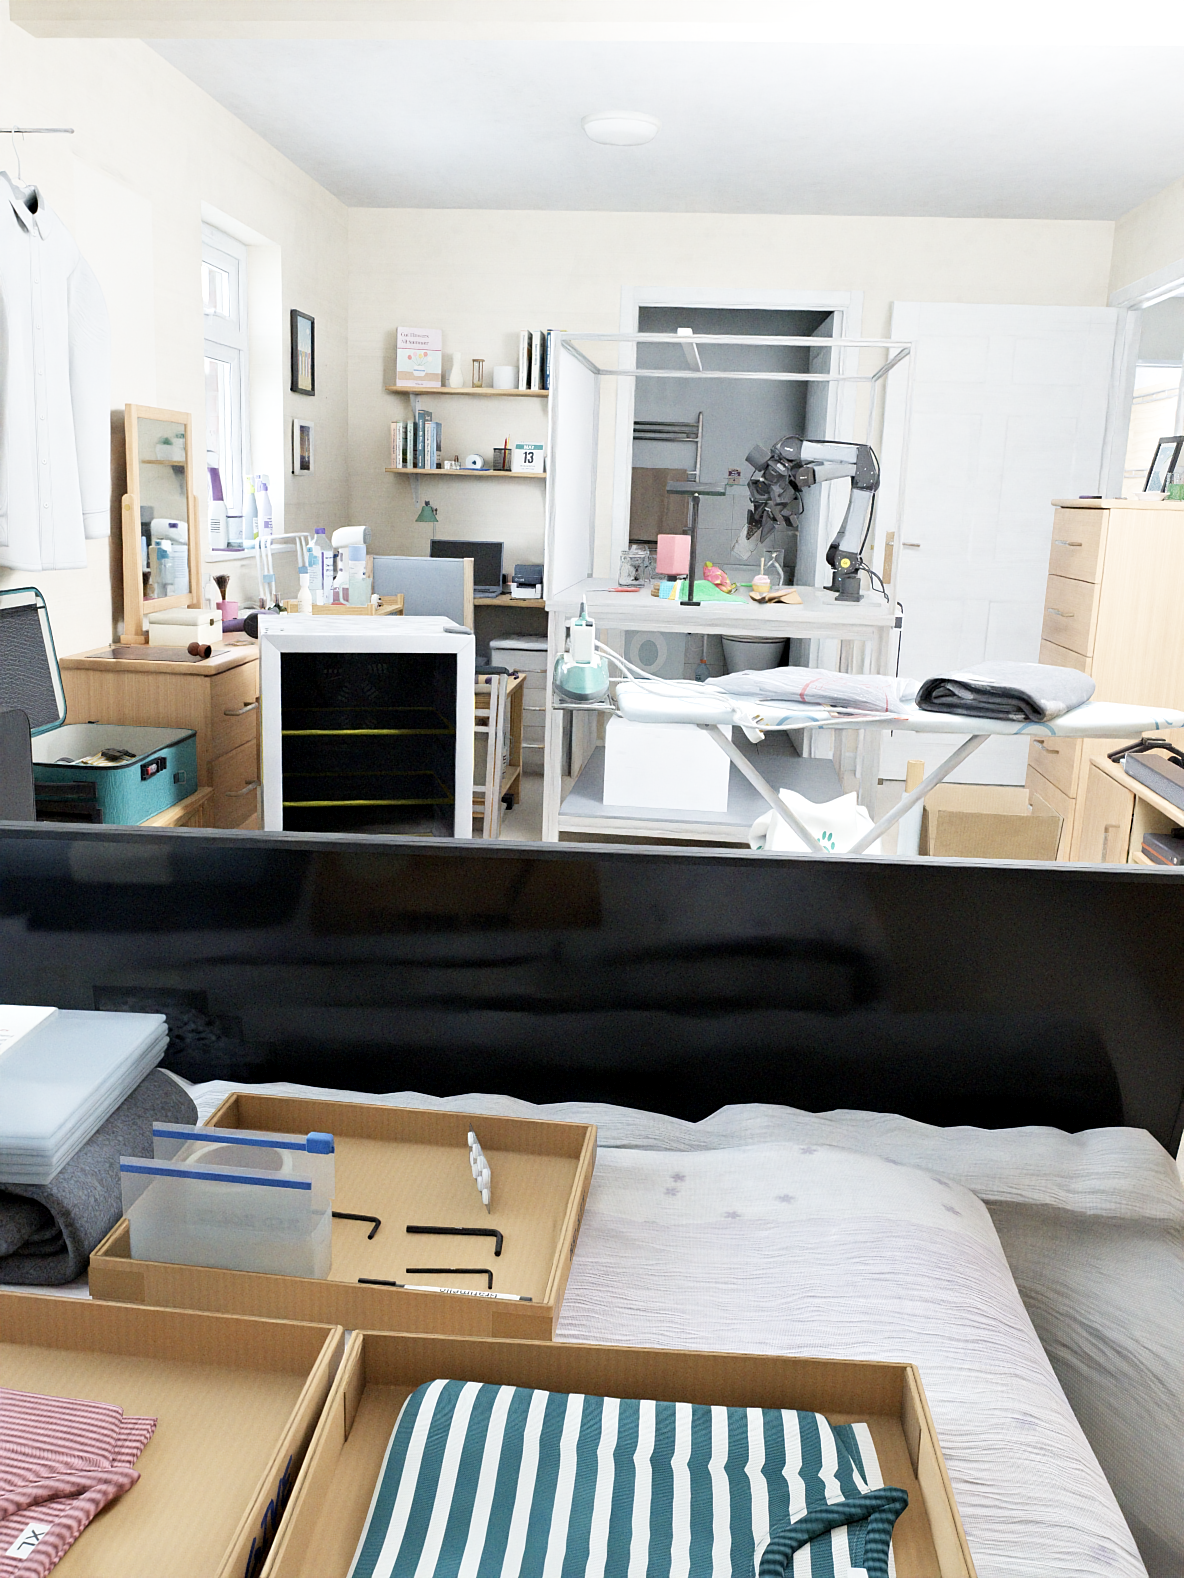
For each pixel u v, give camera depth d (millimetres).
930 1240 1116
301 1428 844
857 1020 1462
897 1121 1415
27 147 3062
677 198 5345
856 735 6010
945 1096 1497
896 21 2789
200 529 4251
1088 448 5474
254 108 4256
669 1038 1478
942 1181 1247
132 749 3229
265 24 2929
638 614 3897
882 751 5792
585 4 2838
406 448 5856
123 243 3585
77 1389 922
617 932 1429
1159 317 7363
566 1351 922
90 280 3002
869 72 3685
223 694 3386
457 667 3077
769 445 7703
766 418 7673
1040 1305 1364
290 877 1415
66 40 3214
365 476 5974
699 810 4133
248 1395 923
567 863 1399
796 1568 773
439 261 5750
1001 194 5074
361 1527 810
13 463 2707
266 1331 940
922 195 5139
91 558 3500
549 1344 922
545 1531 789
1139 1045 1464
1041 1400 950
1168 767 3572
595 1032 1478
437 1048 1492
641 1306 1046
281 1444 817
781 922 1418
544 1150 1265
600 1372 924
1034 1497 847
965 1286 1062
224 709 3399
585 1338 1005
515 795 5143
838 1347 991
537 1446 850
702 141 4469
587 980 1452
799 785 4544
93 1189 1072
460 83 3919
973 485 5540
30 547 2763
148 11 2924
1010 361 5421
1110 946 1418
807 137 4373
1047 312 5373
